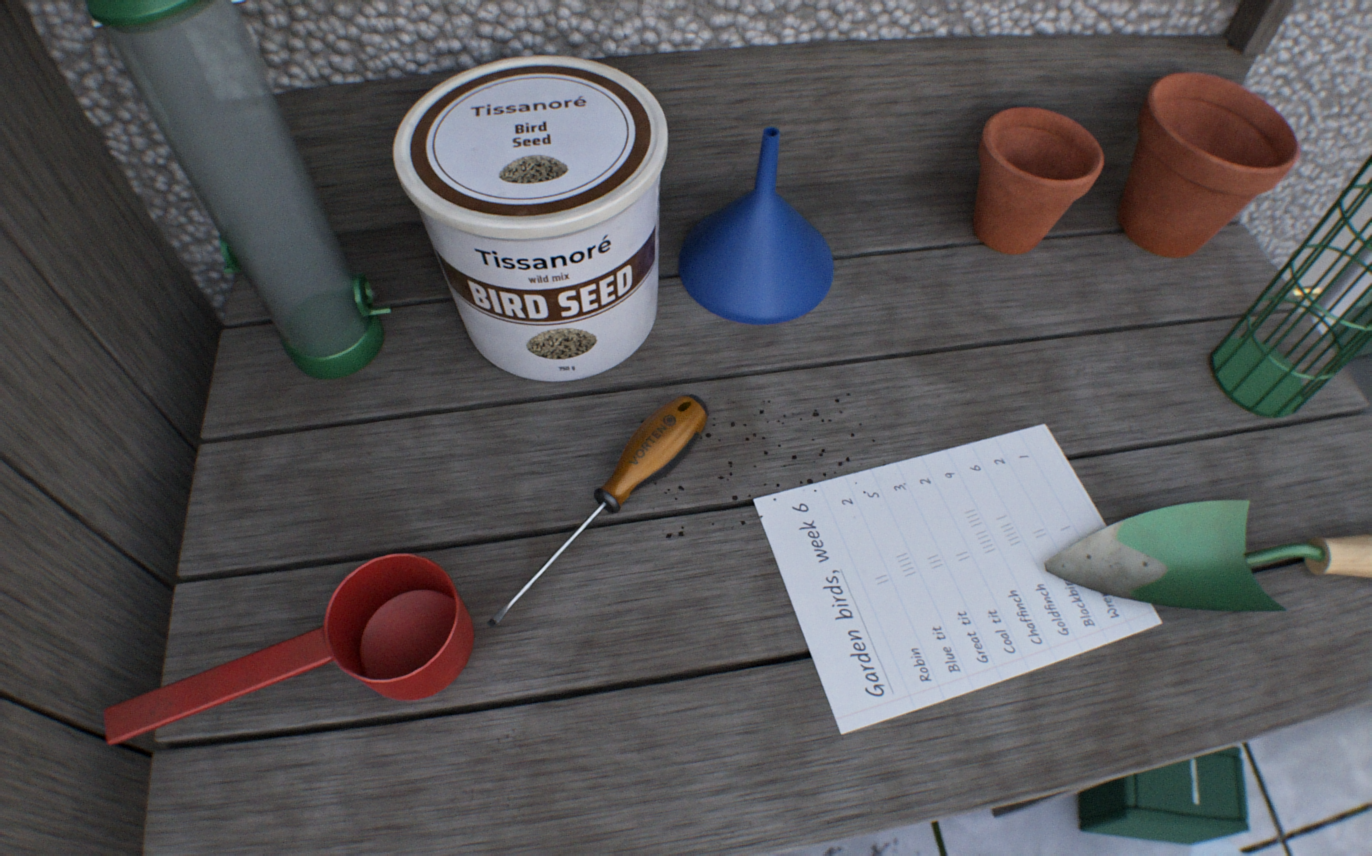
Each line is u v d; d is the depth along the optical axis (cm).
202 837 38.2
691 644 44.7
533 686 43.2
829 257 59.7
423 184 42.9
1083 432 53.3
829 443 52.2
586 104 47.0
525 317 48.1
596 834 39.3
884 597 46.5
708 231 57.9
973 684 43.8
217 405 52.5
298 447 50.9
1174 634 45.7
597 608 45.7
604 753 41.5
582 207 42.2
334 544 47.3
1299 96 67.4
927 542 48.5
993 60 58.0
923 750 42.0
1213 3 58.0
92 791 42.3
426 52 52.2
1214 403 55.0
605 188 43.0
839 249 61.9
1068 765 41.6
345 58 51.4
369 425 52.0
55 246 45.6
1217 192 54.9
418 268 59.6
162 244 59.6
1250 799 119.5
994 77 59.3
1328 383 56.4
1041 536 48.9
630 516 49.2
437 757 41.0
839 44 56.3
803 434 52.5
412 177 43.1
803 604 46.1
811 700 43.3
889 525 49.0
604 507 47.9
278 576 46.1
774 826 39.8
